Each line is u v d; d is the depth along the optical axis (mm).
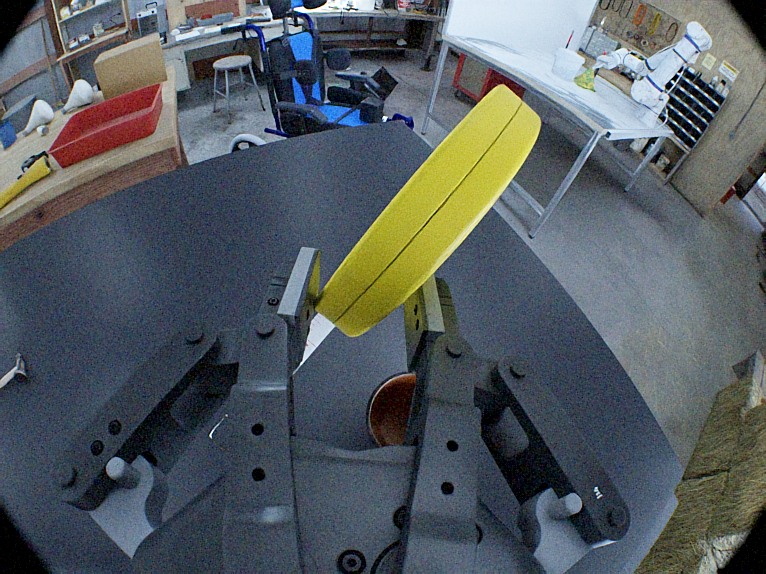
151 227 460
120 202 484
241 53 2815
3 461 179
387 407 343
